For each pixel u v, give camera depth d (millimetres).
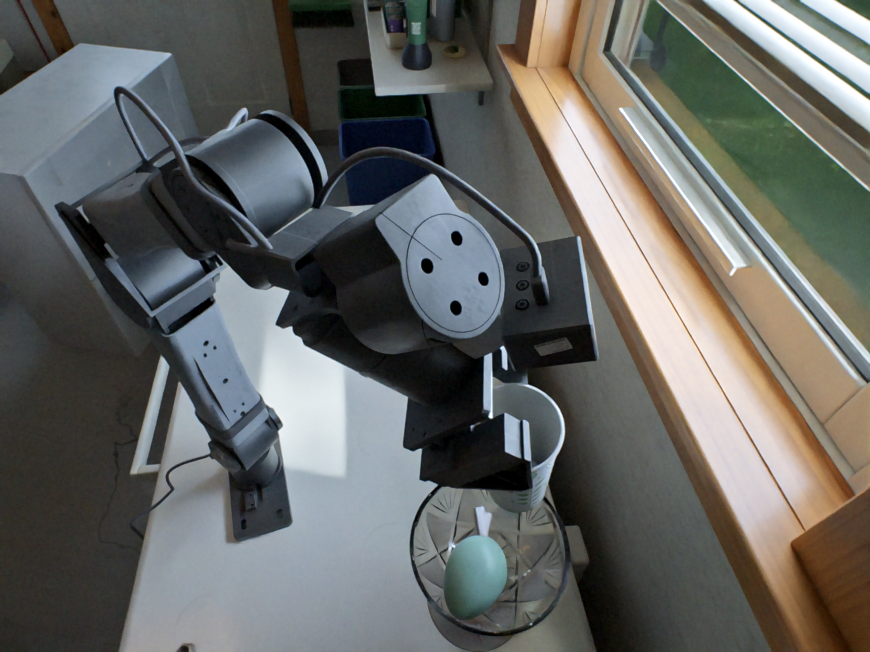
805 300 485
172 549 704
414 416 354
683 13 524
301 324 307
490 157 1326
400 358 308
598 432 793
